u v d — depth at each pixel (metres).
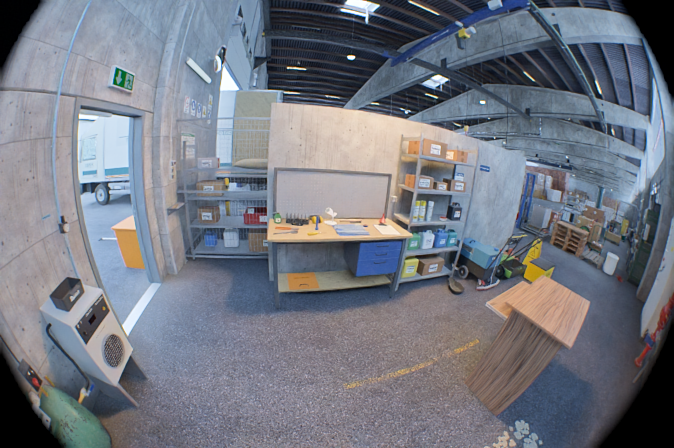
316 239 2.008
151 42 1.332
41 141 0.399
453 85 15.435
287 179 2.374
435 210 3.031
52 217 0.578
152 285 2.099
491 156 3.061
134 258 2.291
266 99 5.197
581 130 9.699
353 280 2.570
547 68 6.016
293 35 6.372
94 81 0.766
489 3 2.479
